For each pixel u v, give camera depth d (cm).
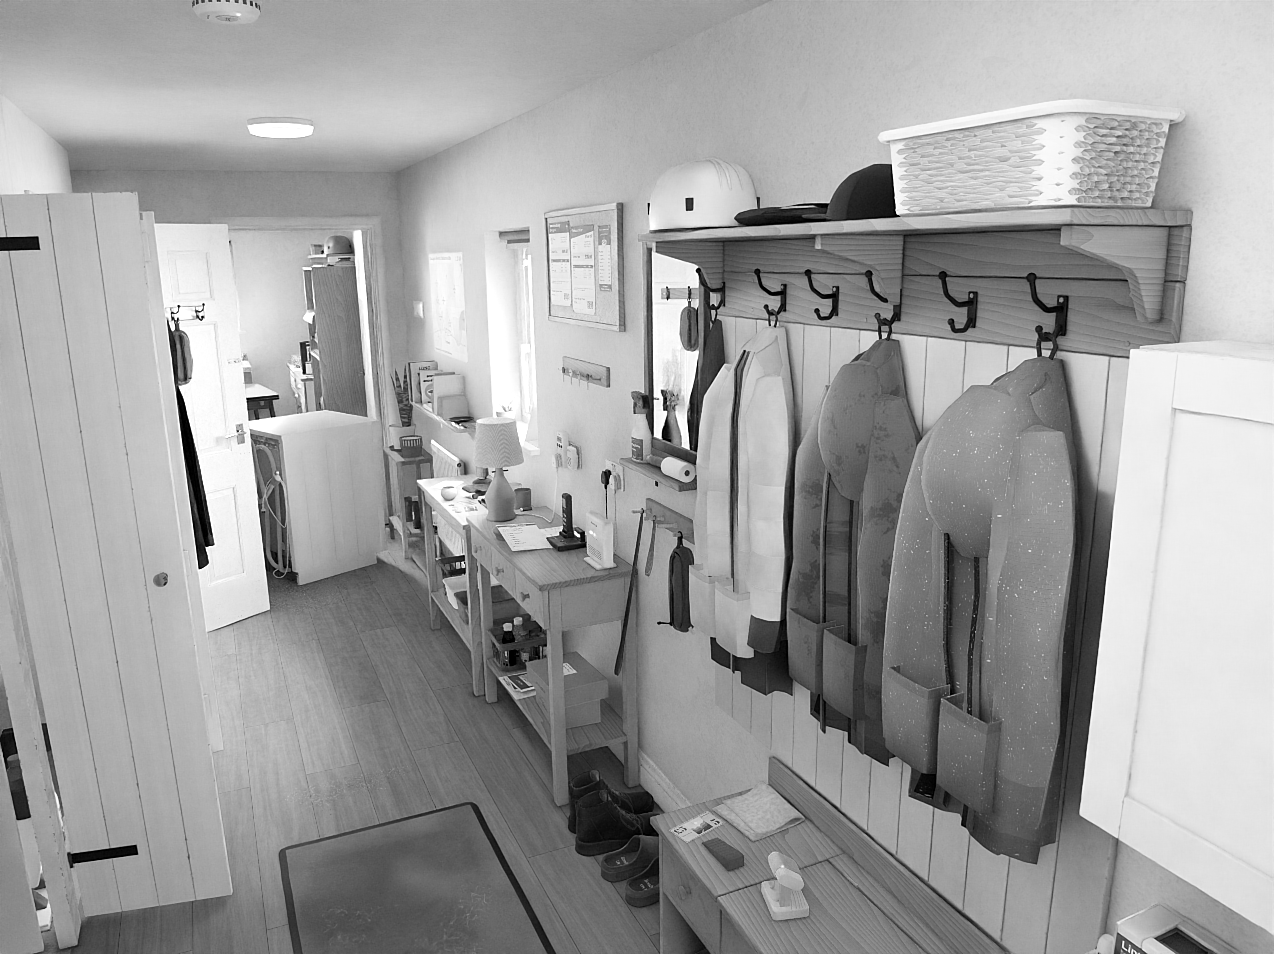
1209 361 105.9
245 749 353.0
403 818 307.6
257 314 881.2
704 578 222.7
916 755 154.5
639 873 277.7
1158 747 118.3
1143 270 125.2
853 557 181.6
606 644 346.1
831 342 198.1
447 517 407.8
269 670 421.7
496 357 445.4
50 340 225.4
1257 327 118.3
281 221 572.0
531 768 337.6
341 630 466.7
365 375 694.7
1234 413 103.9
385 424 626.2
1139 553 117.1
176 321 427.7
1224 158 119.5
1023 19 145.7
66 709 245.6
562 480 370.0
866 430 170.6
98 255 224.1
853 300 189.7
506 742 356.2
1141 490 115.9
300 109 340.7
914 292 173.2
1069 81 139.5
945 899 187.0
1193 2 120.5
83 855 255.0
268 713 381.3
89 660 244.3
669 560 269.6
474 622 387.0
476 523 361.7
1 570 224.4
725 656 233.0
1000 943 173.7
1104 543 141.3
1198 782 113.5
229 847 293.1
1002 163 124.4
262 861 286.1
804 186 203.6
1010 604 135.3
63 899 245.9
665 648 298.3
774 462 200.9
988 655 140.2
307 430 524.5
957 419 142.6
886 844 199.9
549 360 368.1
